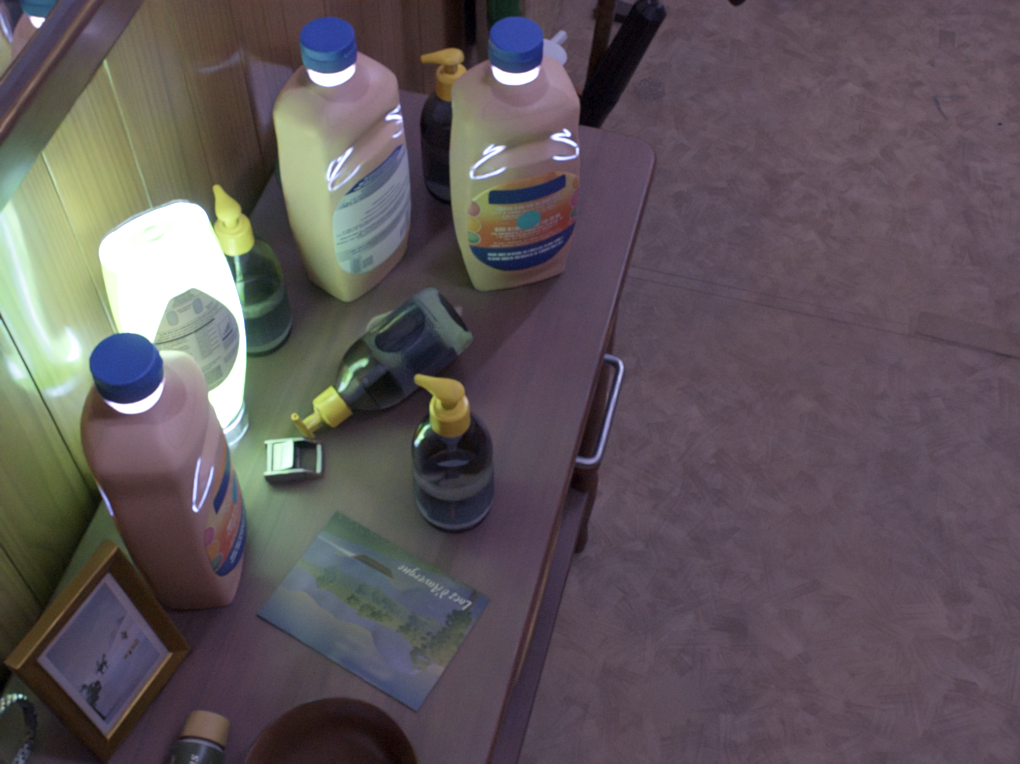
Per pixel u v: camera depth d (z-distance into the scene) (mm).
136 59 967
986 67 2562
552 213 1098
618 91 1662
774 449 2028
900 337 2163
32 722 915
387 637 975
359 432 1084
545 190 1069
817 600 1877
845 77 2538
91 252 963
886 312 2192
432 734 933
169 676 950
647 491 1980
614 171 1267
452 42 1902
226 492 905
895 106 2492
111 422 818
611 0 1611
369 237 1105
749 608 1868
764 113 2474
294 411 1095
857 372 2119
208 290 935
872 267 2252
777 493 1981
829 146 2425
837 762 1738
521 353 1135
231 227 1024
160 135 1033
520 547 1023
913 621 1861
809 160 2402
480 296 1172
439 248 1204
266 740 875
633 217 1232
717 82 2523
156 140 1028
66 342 955
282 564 1011
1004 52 2590
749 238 2286
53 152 880
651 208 2324
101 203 962
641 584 1887
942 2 2678
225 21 1108
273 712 941
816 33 2614
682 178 2369
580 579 1890
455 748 927
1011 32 2626
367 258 1124
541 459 1071
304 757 904
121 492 835
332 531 1027
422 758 923
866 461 2018
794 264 2253
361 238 1099
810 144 2427
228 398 1038
